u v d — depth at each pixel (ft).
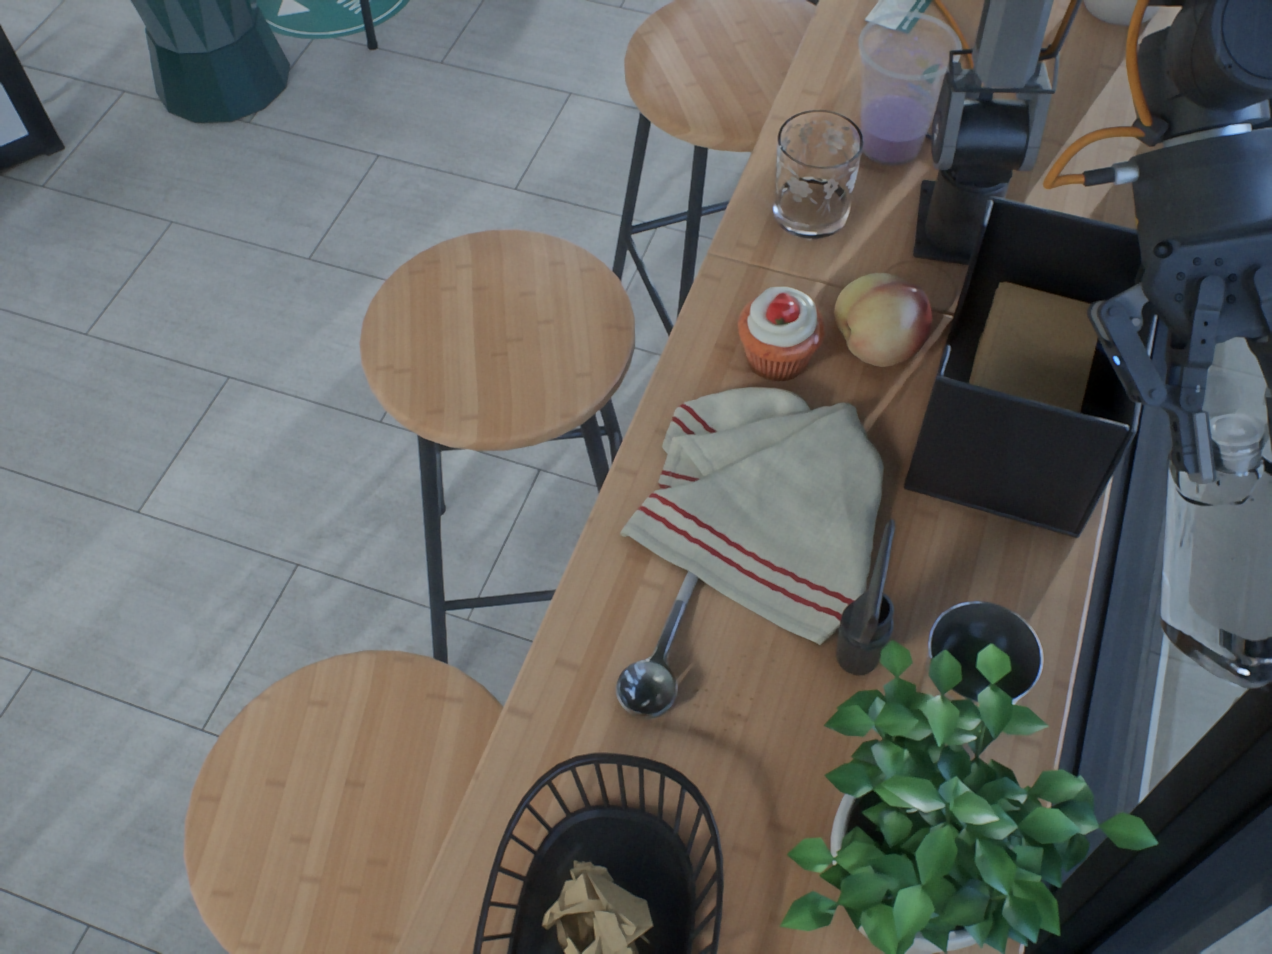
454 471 7.128
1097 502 3.202
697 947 2.798
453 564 6.799
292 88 8.932
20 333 7.734
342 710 4.069
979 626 2.936
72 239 8.161
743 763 3.028
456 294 5.034
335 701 4.085
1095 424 2.968
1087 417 2.967
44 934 5.772
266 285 7.917
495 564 6.797
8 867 5.942
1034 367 3.359
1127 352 2.119
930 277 3.865
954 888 2.263
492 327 4.942
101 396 7.459
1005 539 3.356
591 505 6.990
